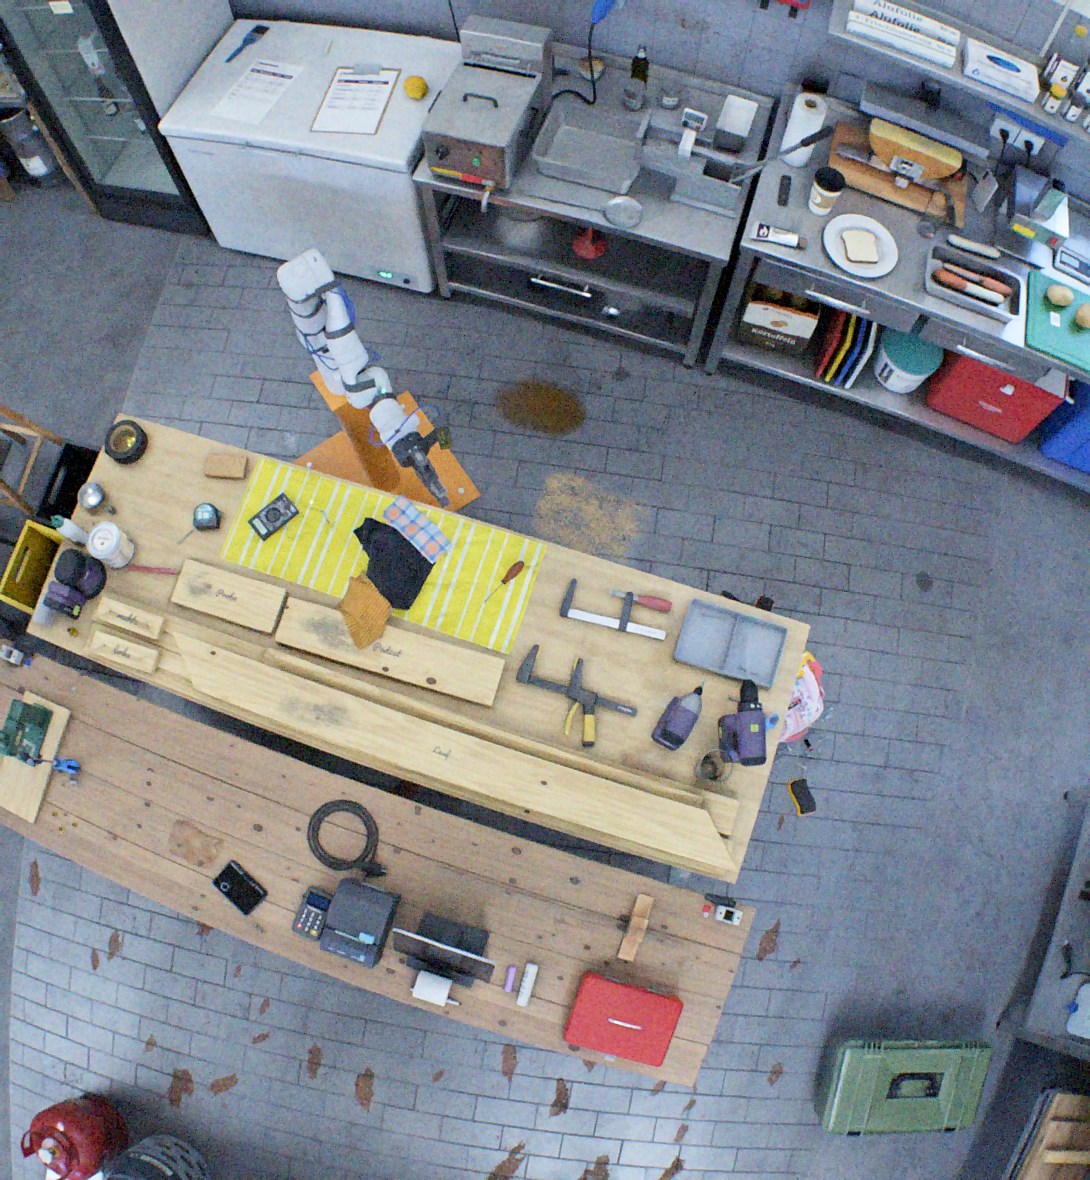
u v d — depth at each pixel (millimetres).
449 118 2579
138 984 2977
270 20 3092
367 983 2276
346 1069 2920
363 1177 2819
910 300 2587
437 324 3559
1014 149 2604
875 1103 2631
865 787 3144
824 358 3129
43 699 2428
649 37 2760
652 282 3108
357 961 2197
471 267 3462
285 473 2565
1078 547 3347
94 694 2451
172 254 3660
